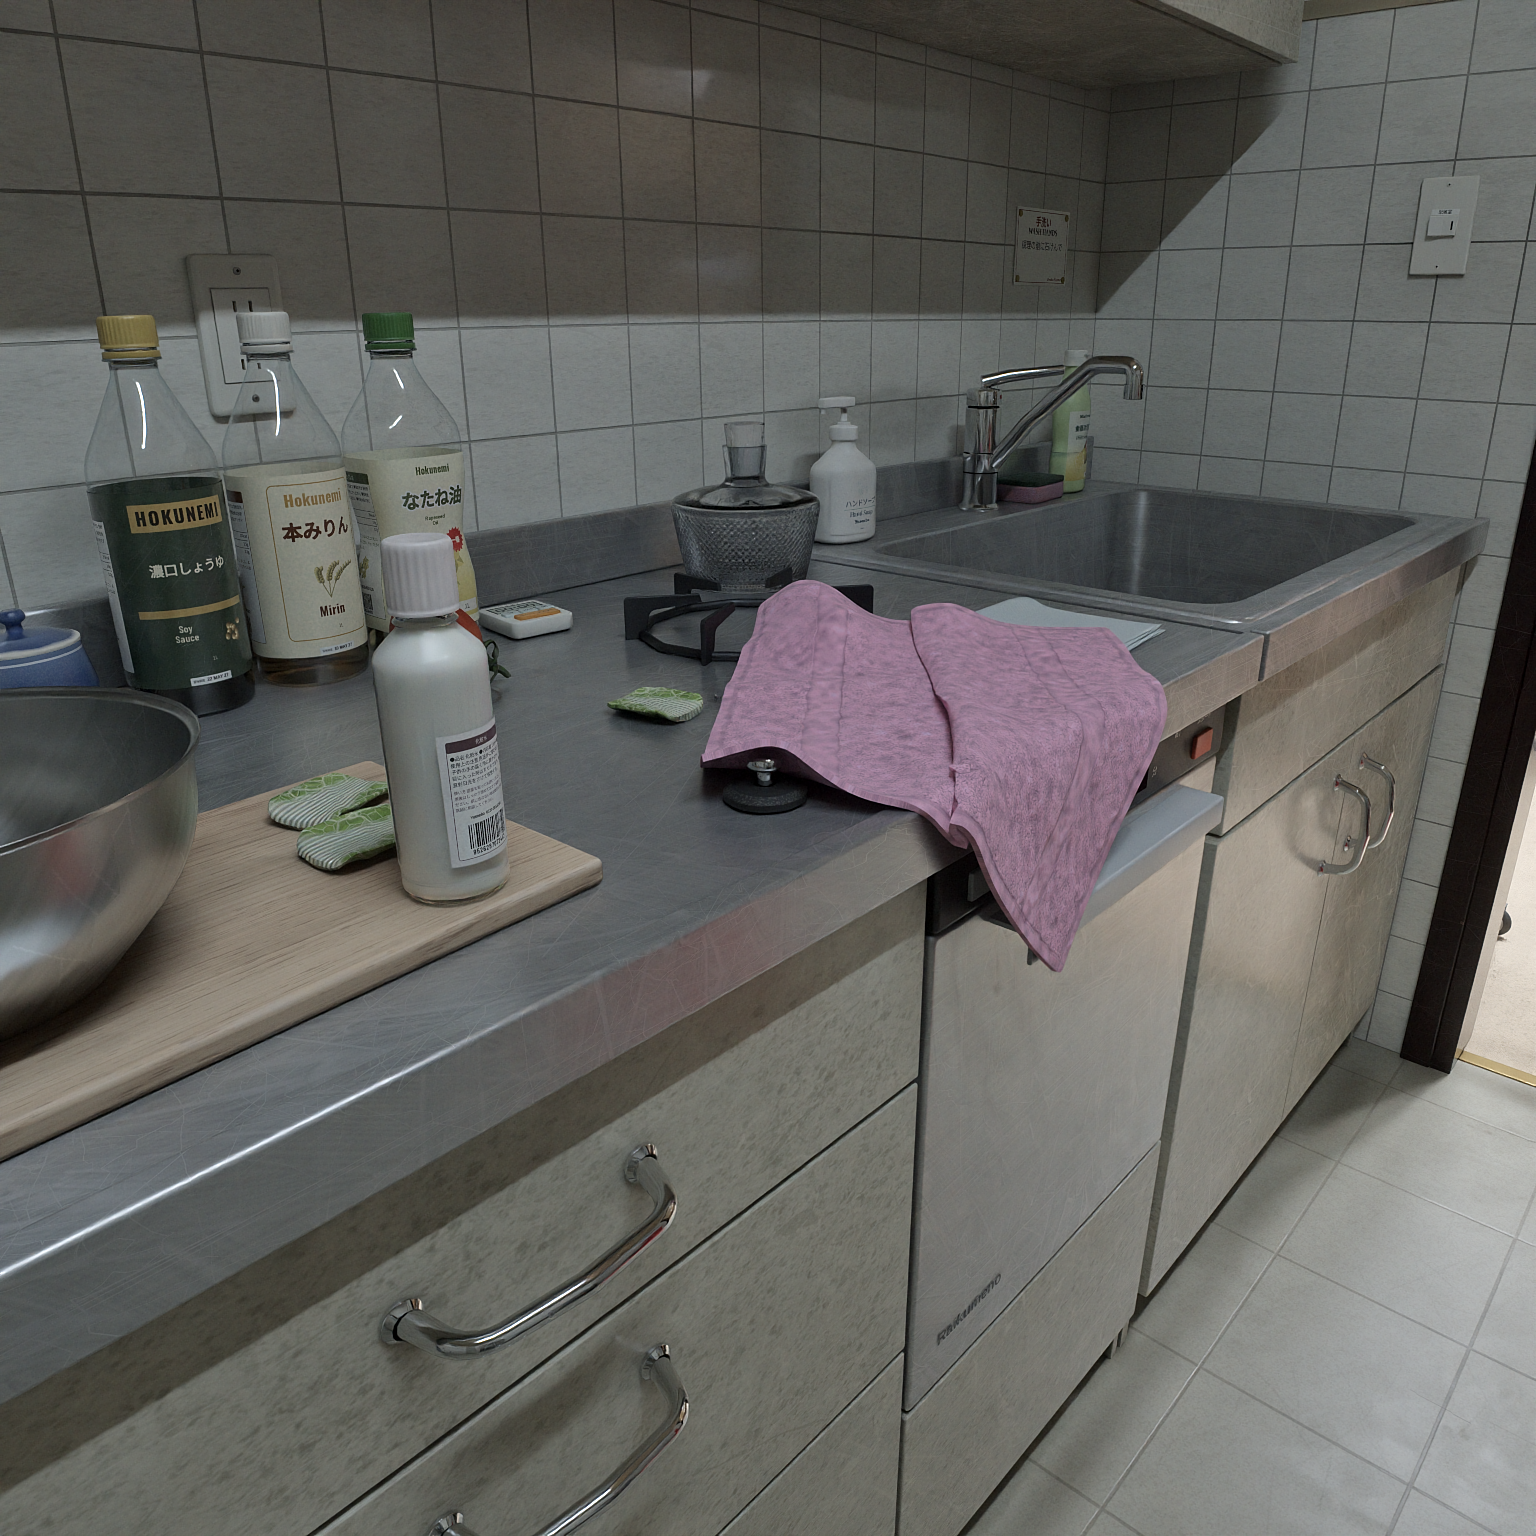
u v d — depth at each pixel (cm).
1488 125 139.9
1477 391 149.2
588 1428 57.2
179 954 46.7
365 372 97.2
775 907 54.8
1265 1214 149.3
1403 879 173.6
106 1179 36.2
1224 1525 109.8
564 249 108.5
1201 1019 114.8
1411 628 140.9
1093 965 90.5
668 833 60.7
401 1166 41.9
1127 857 83.3
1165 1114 117.4
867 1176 71.9
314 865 53.9
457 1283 48.1
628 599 95.9
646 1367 59.1
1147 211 172.1
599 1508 52.0
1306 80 152.4
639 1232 50.1
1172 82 164.2
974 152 150.1
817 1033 63.7
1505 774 159.0
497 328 105.4
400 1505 48.8
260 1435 42.4
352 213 92.9
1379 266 152.9
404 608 46.3
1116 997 95.9
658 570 123.7
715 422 128.2
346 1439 45.6
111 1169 36.7
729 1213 61.7
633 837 60.3
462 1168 46.8
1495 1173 155.1
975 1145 82.6
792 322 133.1
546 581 113.2
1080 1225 103.7
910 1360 84.0
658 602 96.4
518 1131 48.7
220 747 73.8
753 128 121.7
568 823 62.1
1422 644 147.2
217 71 82.8
